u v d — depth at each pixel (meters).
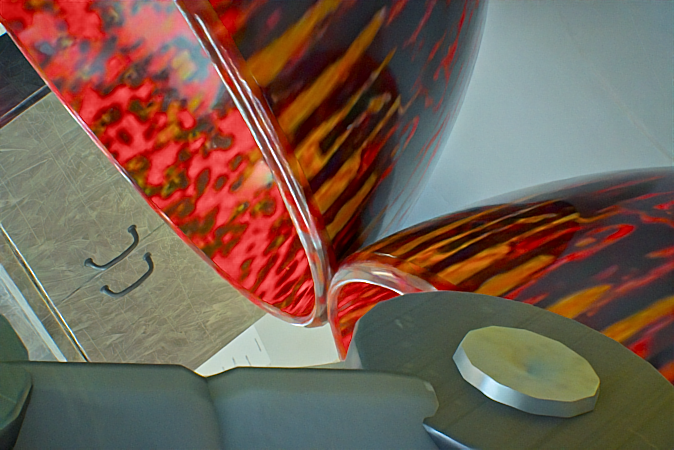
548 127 0.287
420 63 0.206
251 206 0.279
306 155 0.193
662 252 0.171
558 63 0.266
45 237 3.220
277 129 0.189
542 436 0.052
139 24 0.296
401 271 0.182
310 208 0.198
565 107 0.275
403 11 0.200
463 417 0.051
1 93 3.016
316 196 0.198
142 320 3.575
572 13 0.250
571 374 0.055
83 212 3.246
